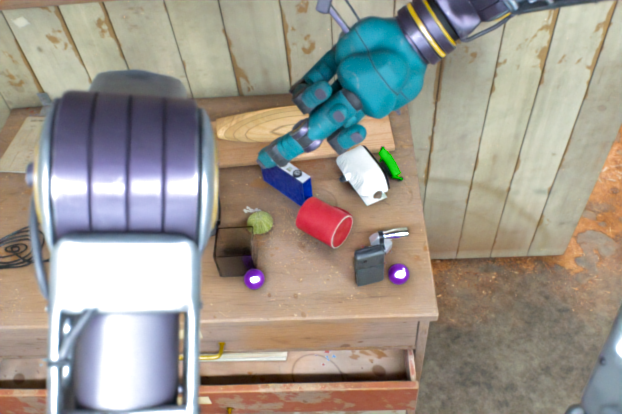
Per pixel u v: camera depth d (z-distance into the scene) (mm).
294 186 1305
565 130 1715
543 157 1803
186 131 359
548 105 1643
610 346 409
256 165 1444
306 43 1494
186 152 354
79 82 1602
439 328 2065
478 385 1924
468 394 1908
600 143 1753
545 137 1738
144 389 363
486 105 1645
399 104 781
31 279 1278
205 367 1432
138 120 356
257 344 1283
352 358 1414
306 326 1216
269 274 1234
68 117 346
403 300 1167
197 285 368
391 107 748
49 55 1534
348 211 1326
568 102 1634
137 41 1497
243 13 1430
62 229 346
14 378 1456
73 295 343
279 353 1428
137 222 354
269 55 1523
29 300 1244
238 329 1230
